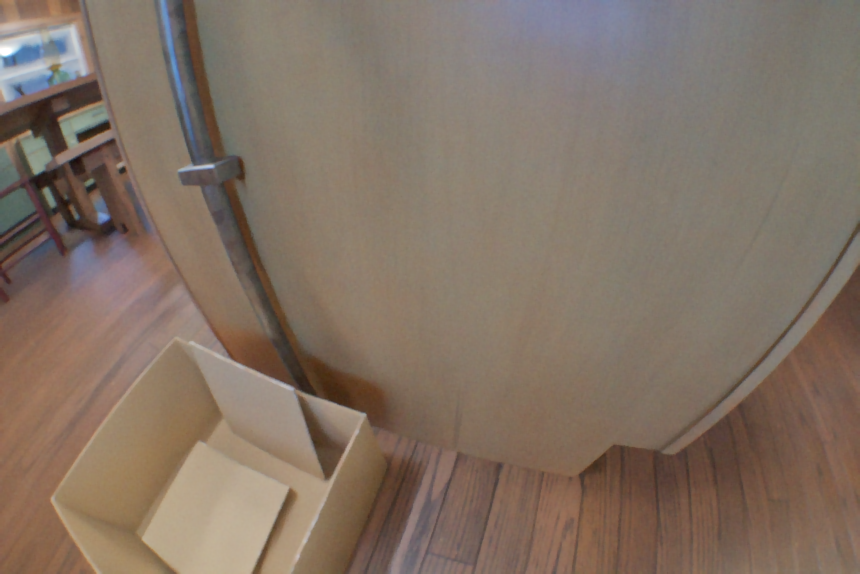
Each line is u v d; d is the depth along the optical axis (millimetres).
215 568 223
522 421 281
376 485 329
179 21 99
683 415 209
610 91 98
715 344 157
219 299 317
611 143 113
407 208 169
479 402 279
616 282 157
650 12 70
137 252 813
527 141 125
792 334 124
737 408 385
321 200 182
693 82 81
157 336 521
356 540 288
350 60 119
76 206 986
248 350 384
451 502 330
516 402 262
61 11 931
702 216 116
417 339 244
